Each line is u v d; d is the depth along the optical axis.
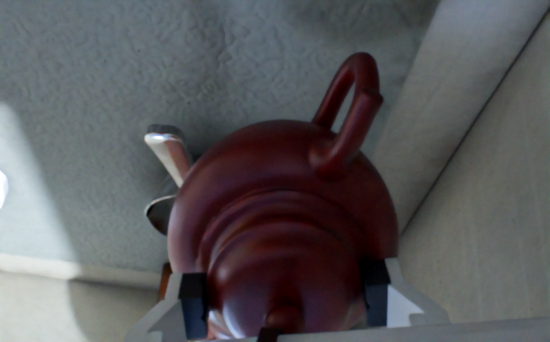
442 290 0.353
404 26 0.273
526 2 0.257
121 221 0.468
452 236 0.346
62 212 0.463
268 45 0.291
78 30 0.293
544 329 0.180
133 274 0.563
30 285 0.585
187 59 0.304
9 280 0.585
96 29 0.292
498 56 0.285
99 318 0.578
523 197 0.266
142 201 0.437
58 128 0.367
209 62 0.305
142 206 0.443
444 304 0.347
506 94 0.294
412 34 0.276
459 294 0.327
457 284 0.331
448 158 0.360
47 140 0.379
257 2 0.268
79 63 0.314
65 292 0.586
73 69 0.319
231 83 0.317
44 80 0.329
